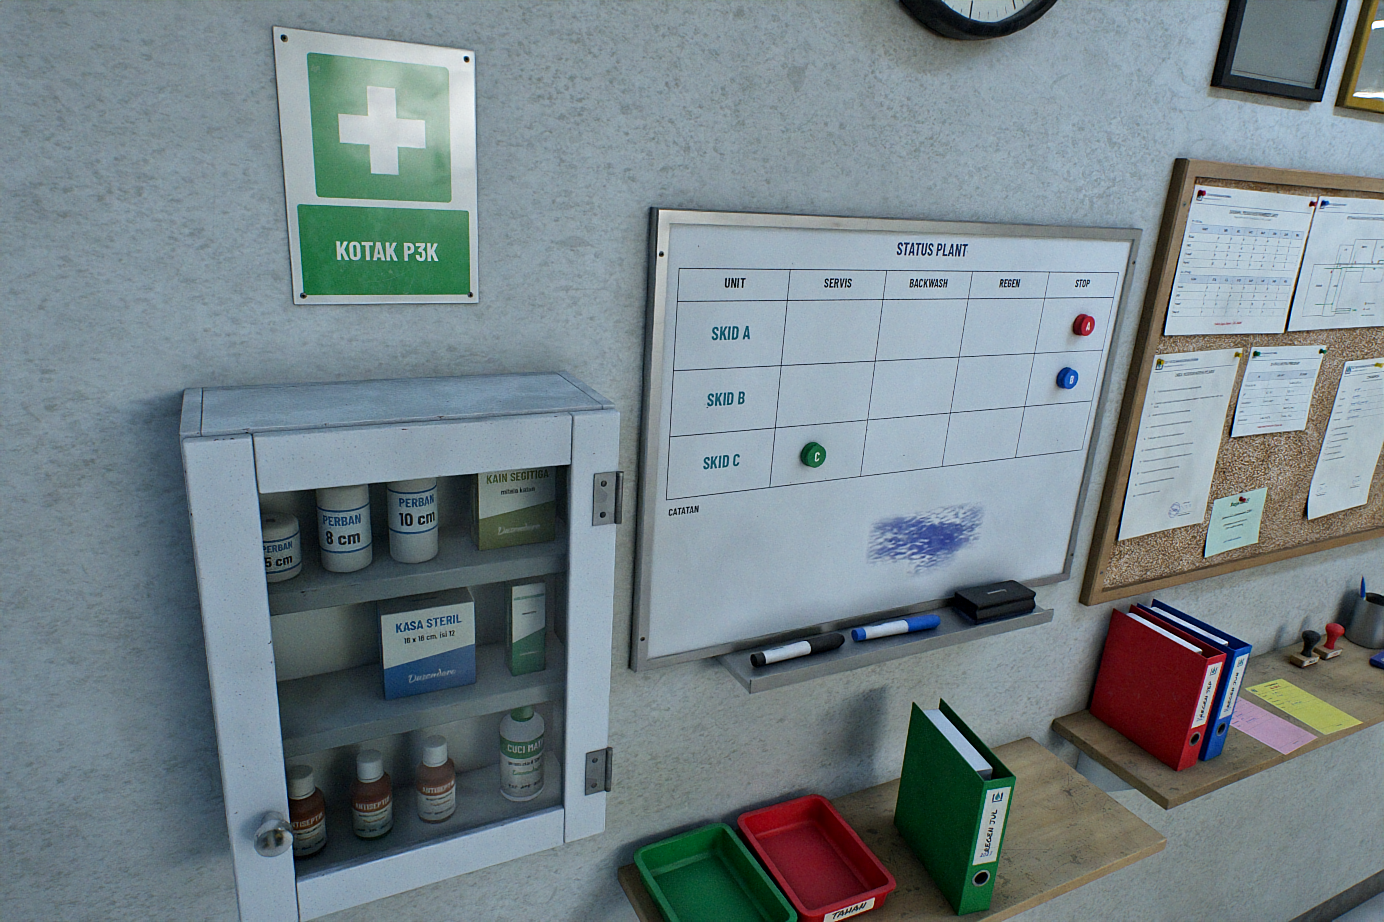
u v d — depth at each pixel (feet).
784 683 3.503
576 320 2.955
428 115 2.549
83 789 2.691
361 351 2.673
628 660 3.482
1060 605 4.661
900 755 4.433
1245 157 4.248
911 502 3.873
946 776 3.712
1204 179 4.104
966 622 4.036
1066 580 4.619
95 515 2.482
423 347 2.753
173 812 2.839
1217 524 5.035
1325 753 6.770
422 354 2.758
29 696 2.545
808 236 3.221
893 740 4.372
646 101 2.838
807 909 3.474
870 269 3.393
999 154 3.559
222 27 2.276
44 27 2.118
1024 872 3.918
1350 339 5.087
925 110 3.334
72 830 2.713
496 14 2.560
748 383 3.296
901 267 3.457
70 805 2.688
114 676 2.633
